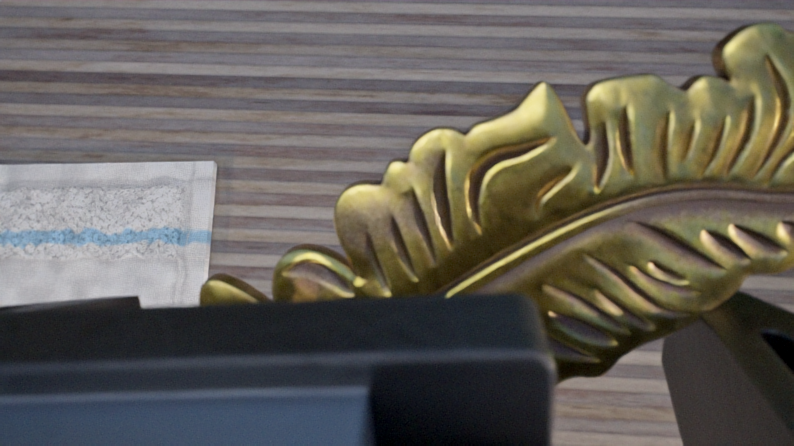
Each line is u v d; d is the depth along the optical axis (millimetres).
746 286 217
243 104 240
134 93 243
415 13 243
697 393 89
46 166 235
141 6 250
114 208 230
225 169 235
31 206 232
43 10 252
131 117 241
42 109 244
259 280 226
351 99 238
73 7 252
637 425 210
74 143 240
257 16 247
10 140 242
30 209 232
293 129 237
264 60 243
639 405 211
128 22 249
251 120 238
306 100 239
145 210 229
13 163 240
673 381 99
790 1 236
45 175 234
